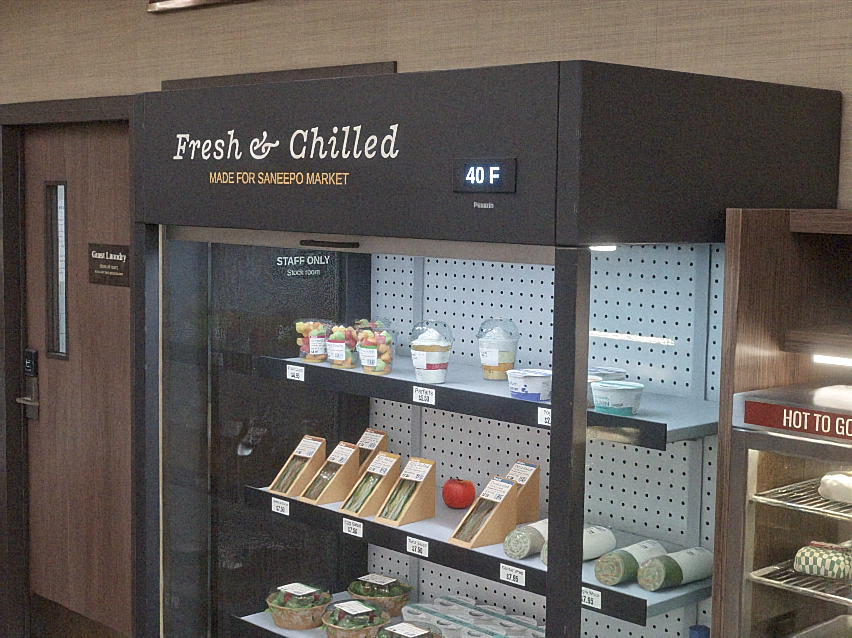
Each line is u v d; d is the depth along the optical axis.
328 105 2.431
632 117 2.098
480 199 2.169
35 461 5.082
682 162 2.197
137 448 2.967
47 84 4.714
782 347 2.359
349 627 2.927
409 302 3.261
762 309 2.305
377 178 2.346
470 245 2.259
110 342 4.640
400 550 2.753
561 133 2.039
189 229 2.859
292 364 3.044
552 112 2.050
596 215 2.056
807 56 2.580
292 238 2.606
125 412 4.594
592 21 2.953
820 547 2.266
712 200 2.263
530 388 2.569
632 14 2.874
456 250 2.284
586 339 2.064
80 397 4.810
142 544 2.974
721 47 2.718
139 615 2.999
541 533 2.609
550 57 3.045
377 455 2.998
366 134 2.361
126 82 4.341
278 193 2.551
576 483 2.075
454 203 2.213
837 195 2.551
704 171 2.241
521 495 2.859
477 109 2.163
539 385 2.569
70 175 4.776
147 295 2.916
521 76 2.091
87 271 4.727
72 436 4.868
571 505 2.071
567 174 2.035
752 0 2.661
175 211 2.807
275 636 3.012
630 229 2.117
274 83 2.542
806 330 2.346
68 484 4.908
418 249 2.351
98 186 4.641
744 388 2.286
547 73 2.053
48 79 4.707
